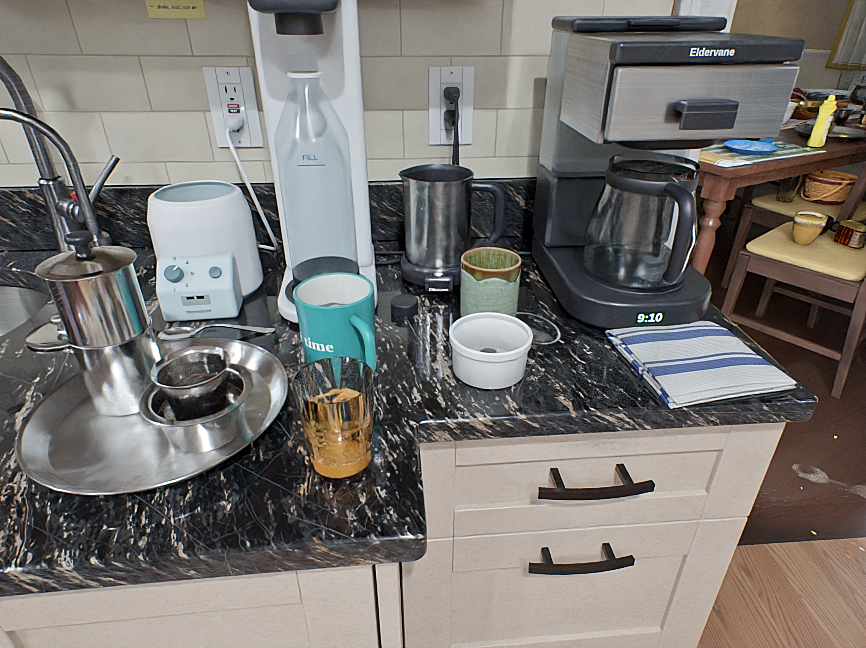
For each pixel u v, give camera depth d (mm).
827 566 1455
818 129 2238
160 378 492
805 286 2036
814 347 2080
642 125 567
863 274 1922
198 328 698
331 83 678
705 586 764
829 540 1525
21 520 440
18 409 559
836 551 1495
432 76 843
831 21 4560
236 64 816
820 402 2049
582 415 559
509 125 894
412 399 574
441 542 671
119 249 524
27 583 410
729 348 634
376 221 940
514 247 935
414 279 785
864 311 1914
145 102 830
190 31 791
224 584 469
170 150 866
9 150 846
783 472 1742
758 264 2135
